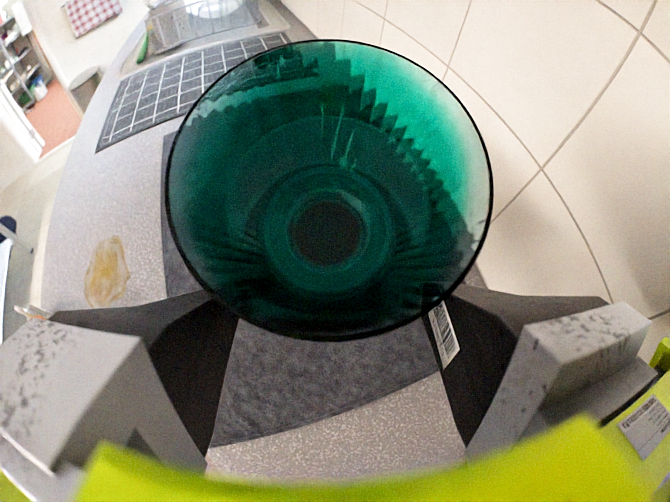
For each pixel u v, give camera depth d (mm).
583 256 159
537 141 174
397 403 244
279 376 247
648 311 98
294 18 611
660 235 84
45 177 1465
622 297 123
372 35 339
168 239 299
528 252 223
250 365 249
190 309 56
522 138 189
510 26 140
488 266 289
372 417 238
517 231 231
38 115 1946
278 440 224
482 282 302
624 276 120
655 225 87
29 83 2054
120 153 364
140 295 273
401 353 262
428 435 230
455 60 222
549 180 176
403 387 247
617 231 122
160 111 405
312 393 242
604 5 53
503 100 191
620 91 82
